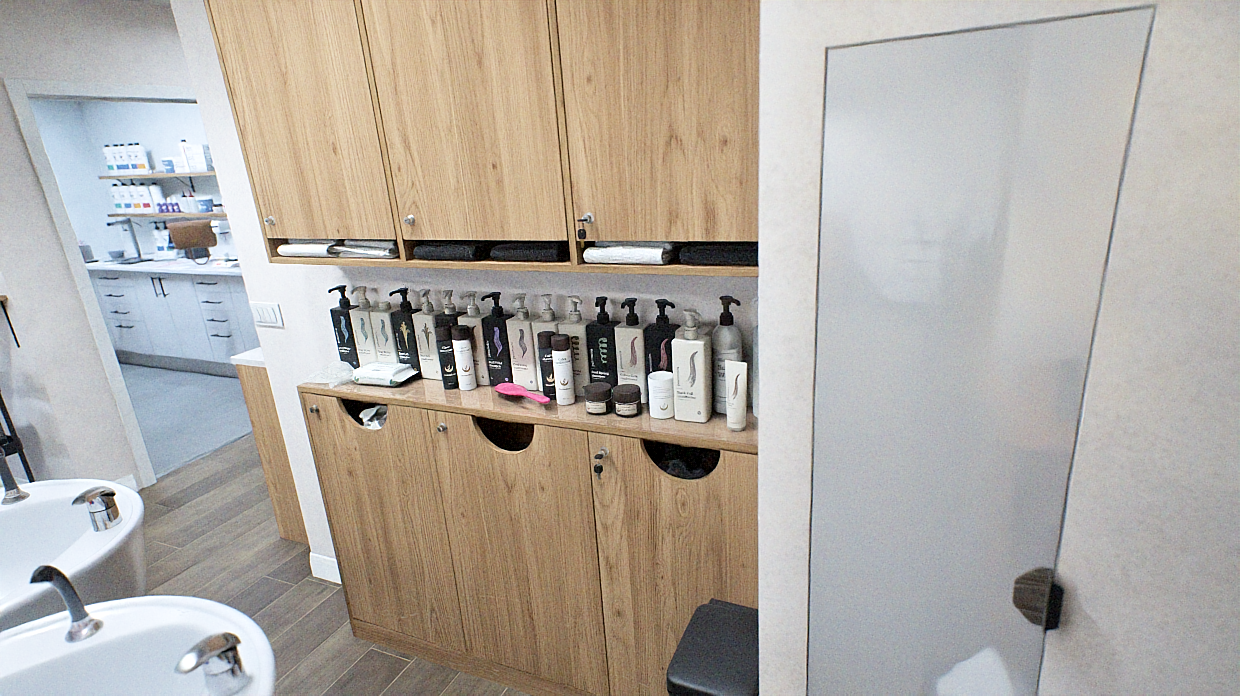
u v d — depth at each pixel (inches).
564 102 58.69
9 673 43.92
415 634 91.58
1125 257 33.52
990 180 34.83
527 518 75.92
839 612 46.65
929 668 45.13
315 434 87.01
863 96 36.02
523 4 57.24
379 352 86.40
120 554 57.17
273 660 42.21
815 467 43.95
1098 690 40.89
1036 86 32.87
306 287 92.20
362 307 86.03
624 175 58.26
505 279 77.86
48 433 135.68
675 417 67.23
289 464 116.45
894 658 45.99
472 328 78.70
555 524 74.41
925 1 33.59
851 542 44.58
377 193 70.42
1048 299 35.45
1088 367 35.93
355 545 90.94
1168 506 36.23
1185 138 31.24
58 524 66.62
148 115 222.00
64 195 231.99
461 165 64.96
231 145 89.45
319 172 72.84
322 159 72.07
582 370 74.02
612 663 77.49
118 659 46.49
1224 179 31.15
